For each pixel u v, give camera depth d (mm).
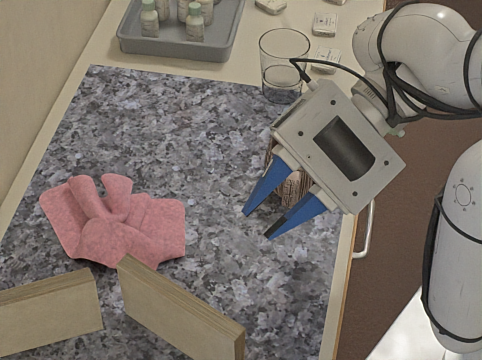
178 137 1314
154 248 1133
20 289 975
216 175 1259
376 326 2088
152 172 1261
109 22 1528
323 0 1580
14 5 1169
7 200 1220
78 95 1382
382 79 982
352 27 1526
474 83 847
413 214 2351
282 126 971
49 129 1327
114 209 1182
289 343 1056
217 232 1182
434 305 881
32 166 1269
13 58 1199
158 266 1139
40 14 1272
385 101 964
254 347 1051
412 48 890
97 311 1031
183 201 1222
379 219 2337
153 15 1437
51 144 1300
